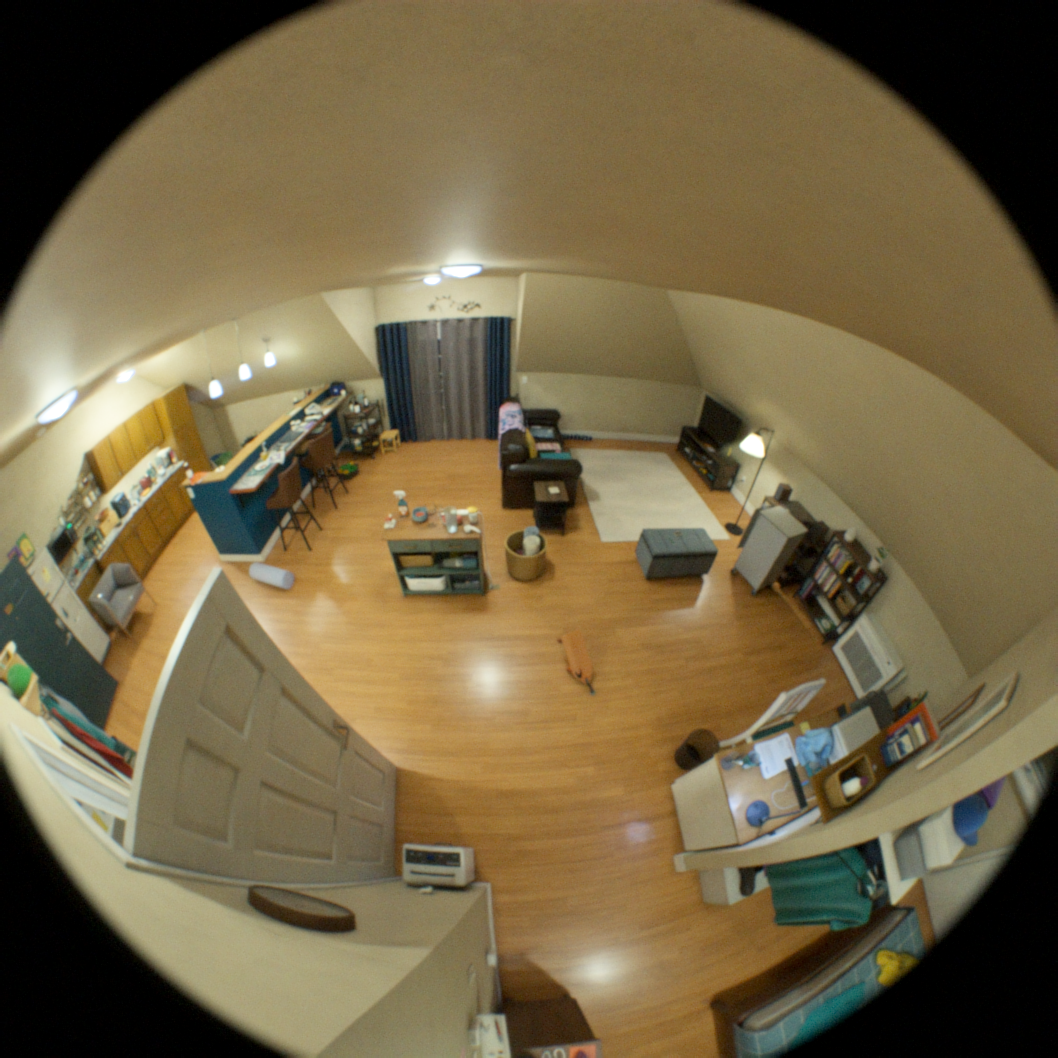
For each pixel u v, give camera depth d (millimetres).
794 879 710
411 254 1101
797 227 242
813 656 2772
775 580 3472
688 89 64
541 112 130
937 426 822
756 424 4302
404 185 295
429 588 3271
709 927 1056
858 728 1319
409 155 199
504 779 2065
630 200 363
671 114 102
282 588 3228
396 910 625
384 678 2607
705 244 553
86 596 1749
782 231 285
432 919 584
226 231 223
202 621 637
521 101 112
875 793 620
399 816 1771
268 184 154
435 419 5726
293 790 854
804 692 1707
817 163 83
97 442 1937
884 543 2283
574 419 6079
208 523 3068
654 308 3502
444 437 6002
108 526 2319
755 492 4540
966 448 649
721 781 1445
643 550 3584
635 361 4967
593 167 250
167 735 399
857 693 2307
